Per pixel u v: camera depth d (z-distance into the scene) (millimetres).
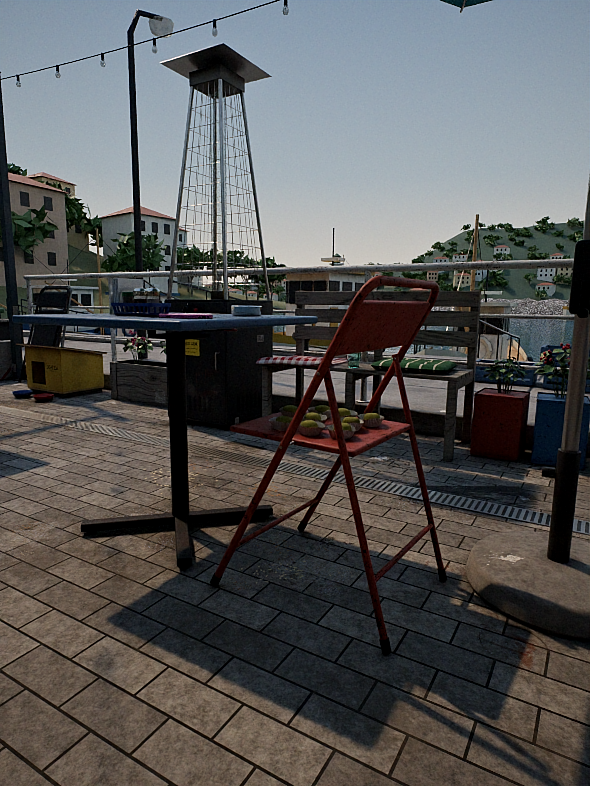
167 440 2914
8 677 1074
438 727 959
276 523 1518
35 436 2974
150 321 1275
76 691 1037
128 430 3135
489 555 1463
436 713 992
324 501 2046
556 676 1094
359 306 1059
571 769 875
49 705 1001
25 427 3181
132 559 1570
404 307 1264
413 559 1589
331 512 1939
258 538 1719
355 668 1112
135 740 923
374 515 1916
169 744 916
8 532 1743
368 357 3324
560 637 1223
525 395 2602
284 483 2245
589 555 1452
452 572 1515
